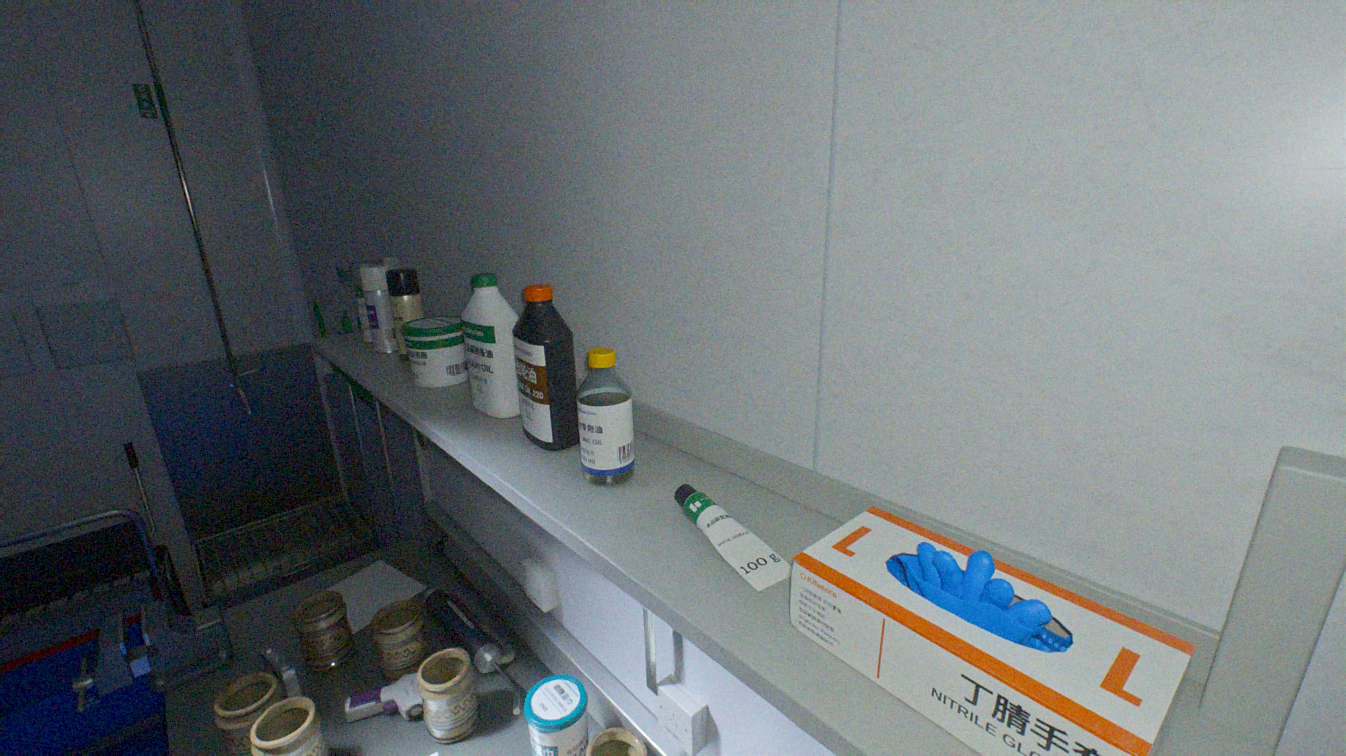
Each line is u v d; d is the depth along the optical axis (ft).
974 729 1.265
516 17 3.036
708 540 2.055
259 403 8.715
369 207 5.555
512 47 3.126
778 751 2.652
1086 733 1.086
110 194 7.250
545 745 3.311
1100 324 1.447
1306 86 1.118
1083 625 1.324
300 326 8.913
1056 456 1.588
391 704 3.967
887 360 1.898
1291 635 1.206
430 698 3.646
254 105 7.988
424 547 5.847
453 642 4.612
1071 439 1.551
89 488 7.692
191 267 7.915
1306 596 1.176
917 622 1.346
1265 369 1.247
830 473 2.173
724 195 2.256
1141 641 1.275
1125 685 1.167
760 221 2.155
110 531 7.339
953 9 1.534
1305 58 1.112
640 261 2.724
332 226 6.724
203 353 8.197
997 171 1.541
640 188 2.610
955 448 1.794
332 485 9.647
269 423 8.856
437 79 3.878
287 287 8.699
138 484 7.798
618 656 3.620
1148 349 1.387
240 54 7.788
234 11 7.648
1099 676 1.189
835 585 1.487
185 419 8.164
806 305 2.086
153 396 7.881
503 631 4.713
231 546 8.826
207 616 4.507
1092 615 1.353
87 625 5.867
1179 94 1.251
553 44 2.852
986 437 1.716
